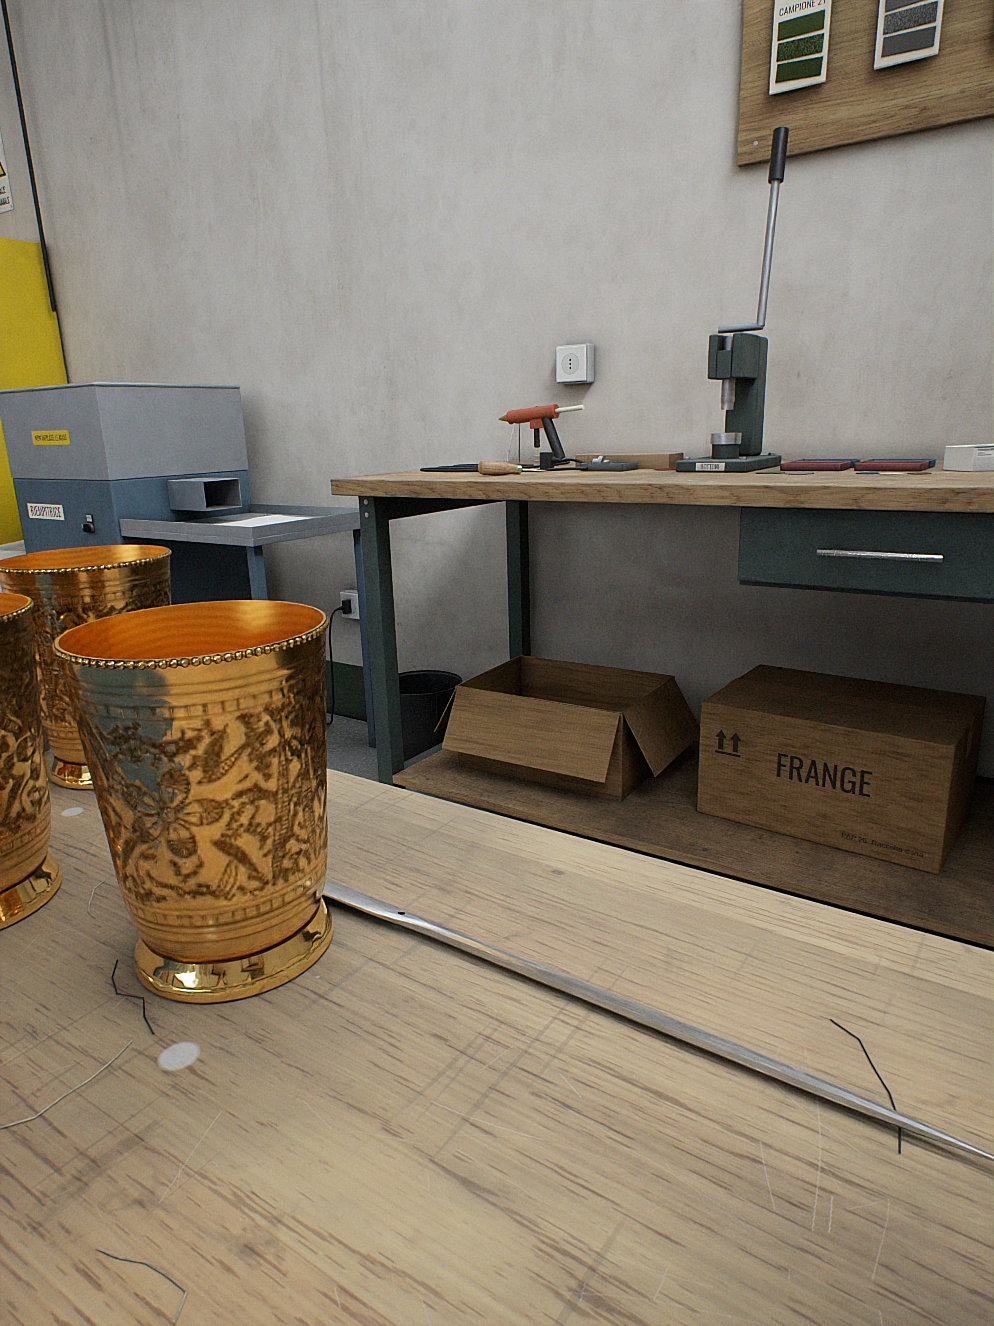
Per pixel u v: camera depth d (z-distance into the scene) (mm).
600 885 346
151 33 2729
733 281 1916
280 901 283
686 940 308
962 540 1203
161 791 257
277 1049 261
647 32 1892
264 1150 225
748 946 304
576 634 2375
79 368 3382
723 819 1710
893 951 298
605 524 2242
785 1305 182
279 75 2486
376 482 1737
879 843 1530
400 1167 218
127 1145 228
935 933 1655
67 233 3217
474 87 2154
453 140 2222
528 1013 273
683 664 2213
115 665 243
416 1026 269
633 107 1948
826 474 1458
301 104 2467
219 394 2678
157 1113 238
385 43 2266
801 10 1689
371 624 1898
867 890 1442
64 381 3422
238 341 2845
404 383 2500
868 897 1421
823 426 1883
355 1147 224
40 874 347
